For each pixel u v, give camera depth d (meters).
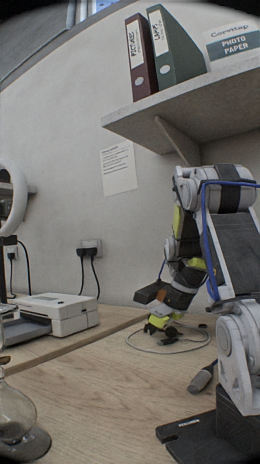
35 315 0.605
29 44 1.275
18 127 1.278
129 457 0.196
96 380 0.356
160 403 0.288
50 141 1.107
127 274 0.853
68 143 1.033
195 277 0.483
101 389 0.329
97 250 0.923
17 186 0.728
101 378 0.361
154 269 0.791
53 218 1.089
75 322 0.579
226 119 0.553
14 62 1.360
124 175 0.858
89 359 0.433
